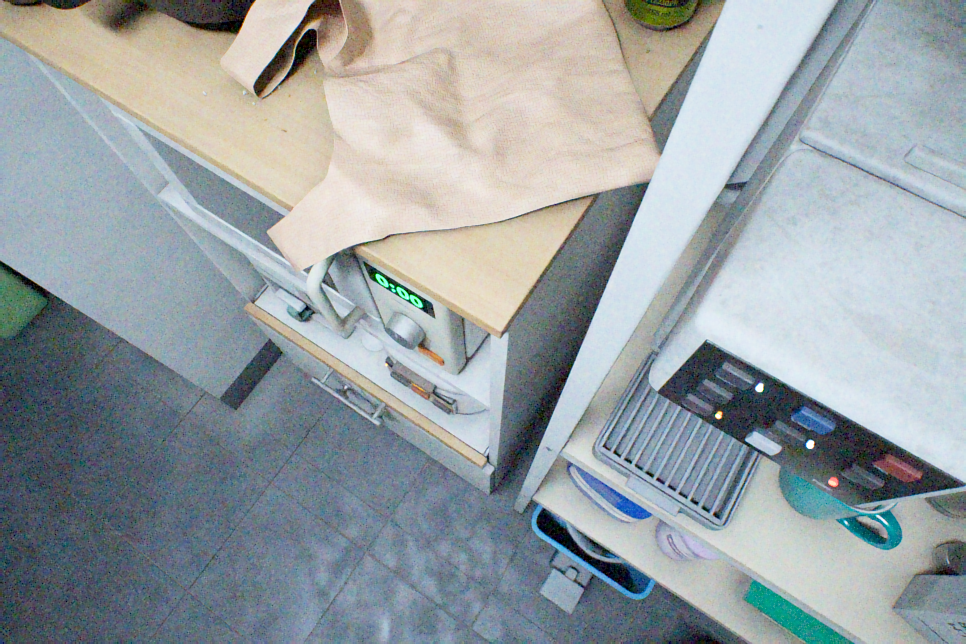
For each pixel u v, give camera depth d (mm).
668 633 1379
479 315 447
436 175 487
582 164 470
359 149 481
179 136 513
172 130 515
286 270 816
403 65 497
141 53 549
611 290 319
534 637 1379
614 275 306
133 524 1483
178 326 1211
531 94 504
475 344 751
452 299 453
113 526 1482
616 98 513
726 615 1058
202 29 559
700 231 787
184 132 514
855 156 360
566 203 483
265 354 1567
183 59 545
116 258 988
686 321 355
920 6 402
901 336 315
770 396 336
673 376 387
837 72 384
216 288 1252
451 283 458
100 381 1622
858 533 616
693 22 554
